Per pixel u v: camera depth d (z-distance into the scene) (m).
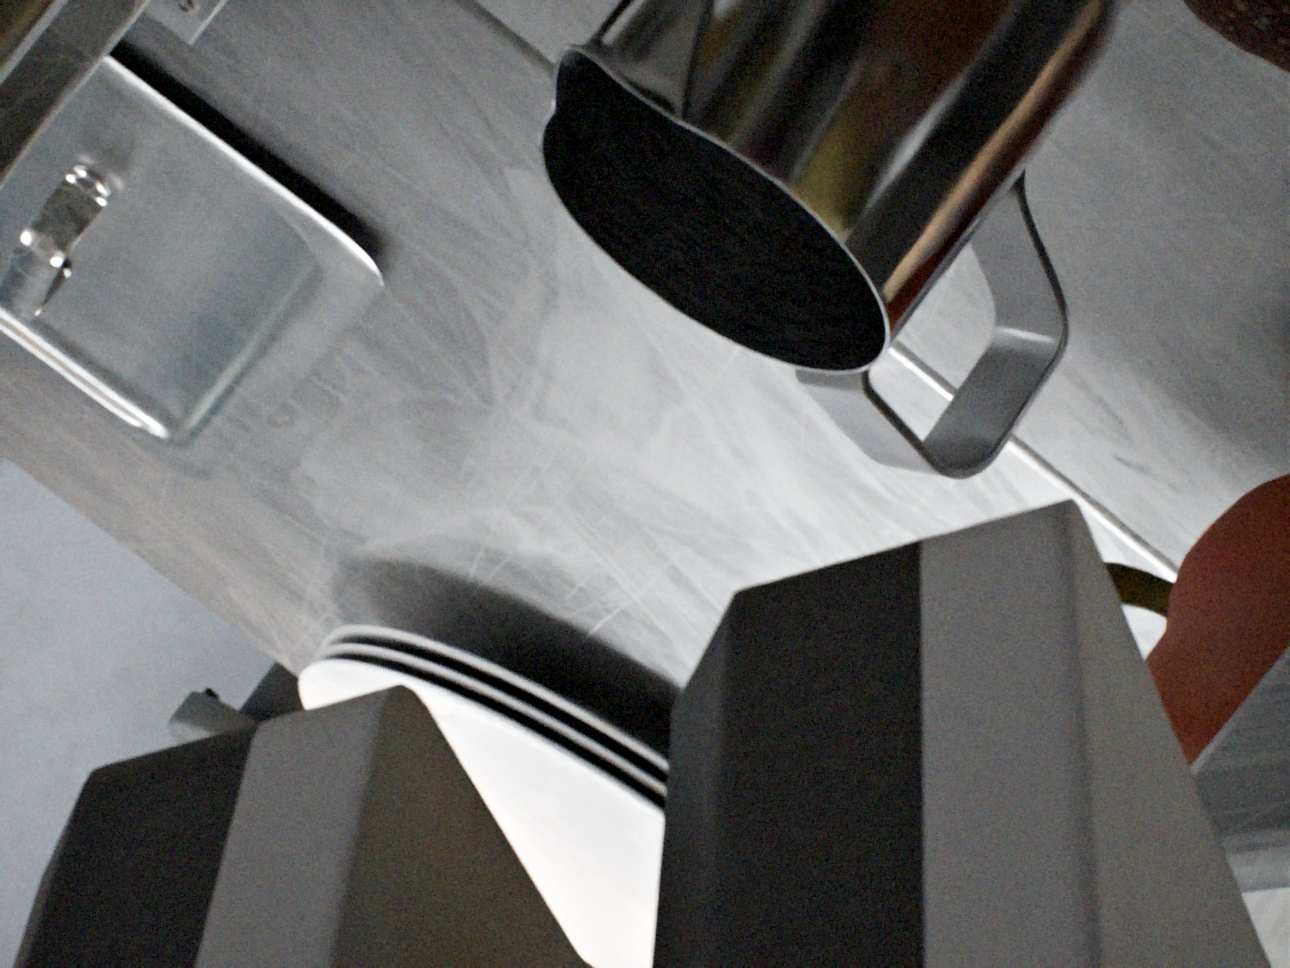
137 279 1.078
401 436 1.060
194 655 3.337
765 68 0.558
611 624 1.098
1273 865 0.479
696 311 0.622
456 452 1.042
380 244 0.928
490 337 0.939
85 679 3.298
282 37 0.845
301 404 1.092
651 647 1.094
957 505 0.847
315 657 1.233
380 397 1.039
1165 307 0.695
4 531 3.293
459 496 1.077
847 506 0.891
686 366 0.874
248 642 3.358
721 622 0.067
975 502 0.839
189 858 0.067
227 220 0.981
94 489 1.345
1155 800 0.066
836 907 0.058
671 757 0.067
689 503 0.959
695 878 0.061
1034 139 0.591
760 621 0.066
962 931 0.056
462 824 0.071
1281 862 0.477
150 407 1.194
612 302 0.866
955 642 0.063
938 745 0.061
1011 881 0.057
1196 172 0.642
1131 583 0.731
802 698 0.064
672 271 0.624
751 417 0.877
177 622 3.337
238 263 1.007
